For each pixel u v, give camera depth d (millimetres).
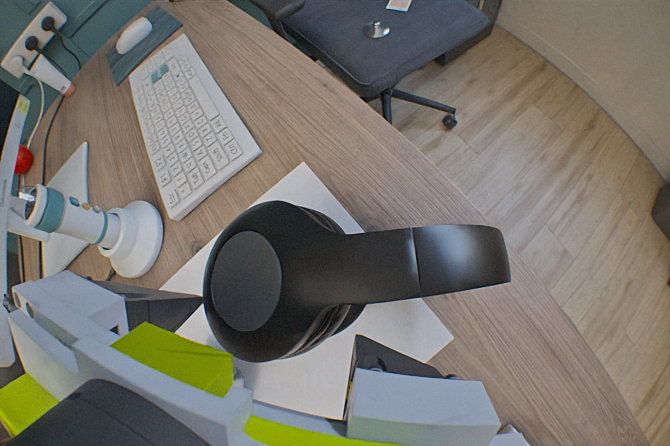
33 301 62
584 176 929
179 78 380
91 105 462
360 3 696
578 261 851
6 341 184
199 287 291
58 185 396
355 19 672
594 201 894
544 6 902
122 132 399
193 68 386
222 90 371
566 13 830
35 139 515
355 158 301
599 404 178
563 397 192
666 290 705
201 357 57
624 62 730
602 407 175
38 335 51
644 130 821
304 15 713
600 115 980
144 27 467
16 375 287
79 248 337
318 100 332
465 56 1188
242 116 348
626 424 158
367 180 291
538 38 1064
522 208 952
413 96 1029
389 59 613
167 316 119
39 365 51
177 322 129
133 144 382
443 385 75
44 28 386
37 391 50
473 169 1030
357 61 627
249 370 257
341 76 653
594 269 827
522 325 224
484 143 1051
